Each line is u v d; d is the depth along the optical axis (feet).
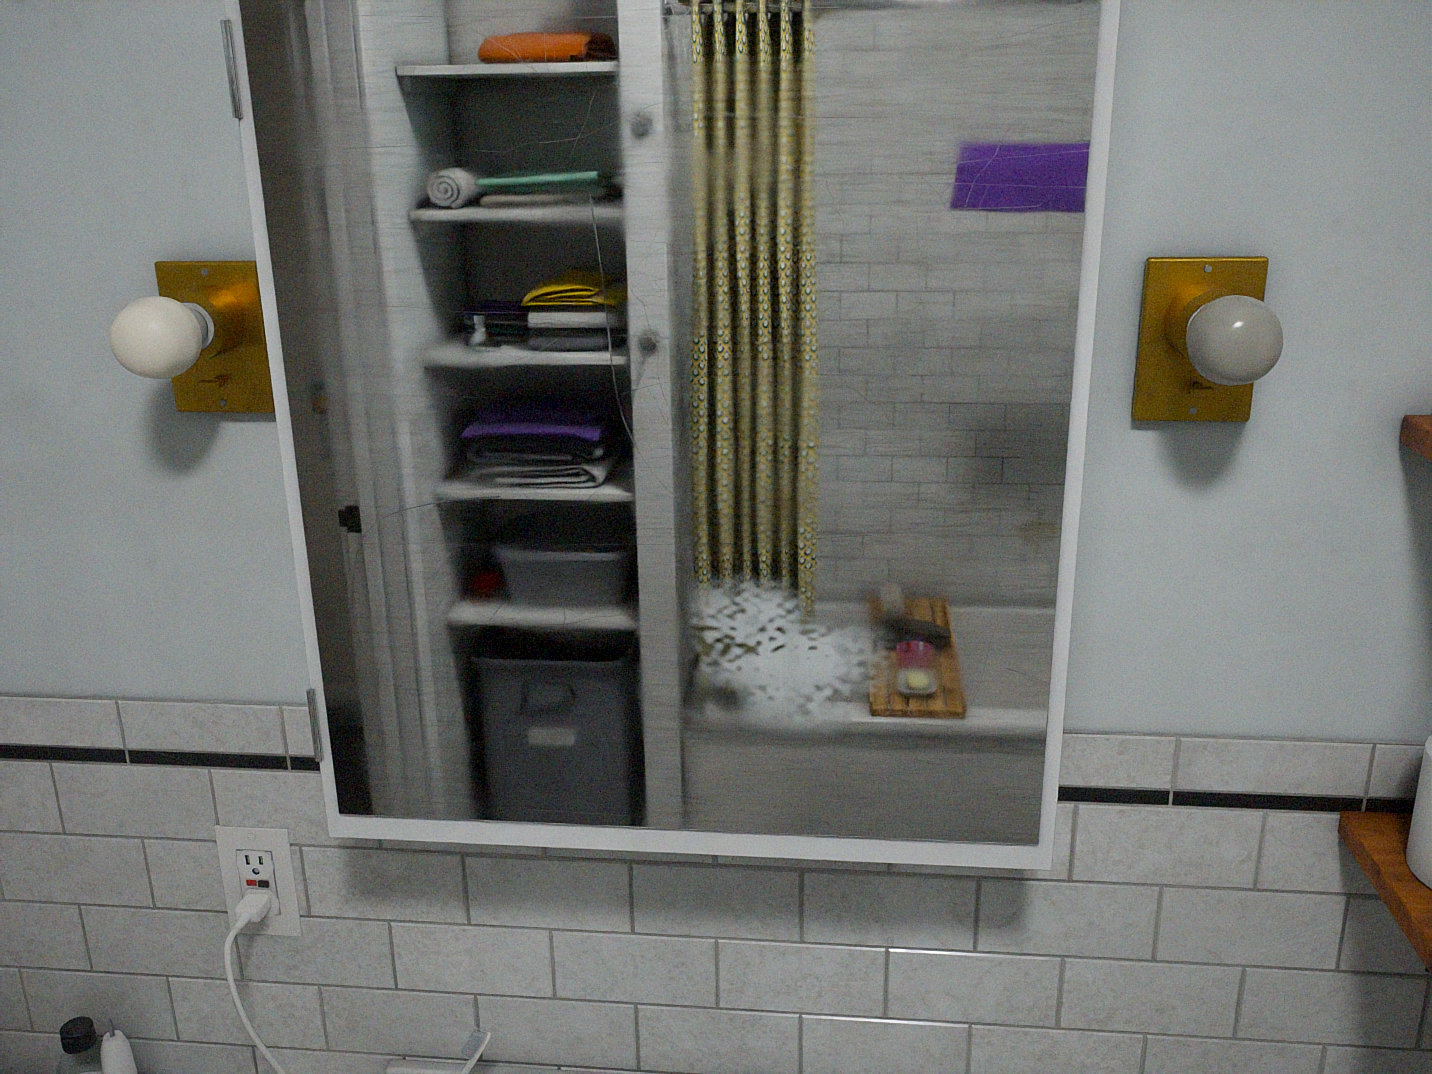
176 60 3.134
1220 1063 3.707
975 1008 3.739
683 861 3.686
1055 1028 3.736
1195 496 3.204
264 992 4.002
